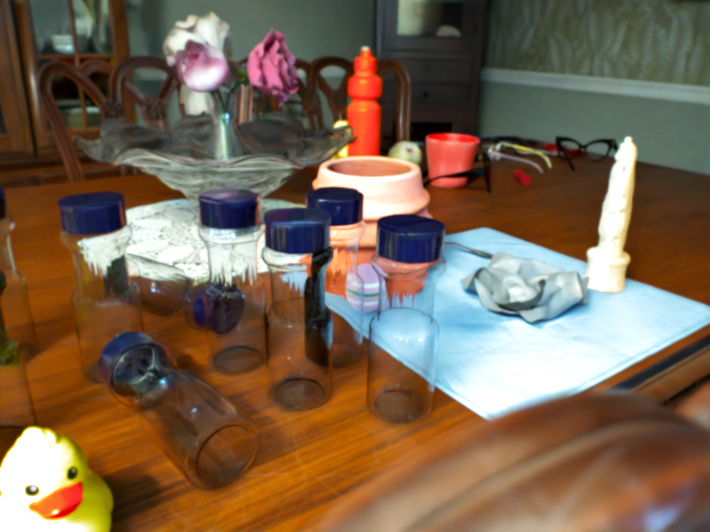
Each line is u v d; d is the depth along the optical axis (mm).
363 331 602
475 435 102
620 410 106
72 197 466
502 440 99
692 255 851
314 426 455
